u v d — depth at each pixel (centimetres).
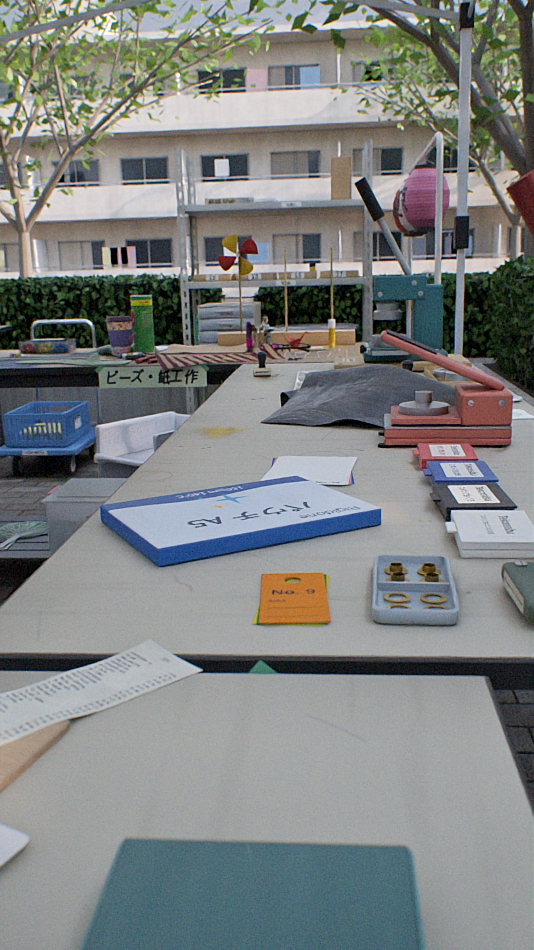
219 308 407.6
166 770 43.1
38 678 53.4
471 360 453.6
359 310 458.7
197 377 235.2
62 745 45.7
